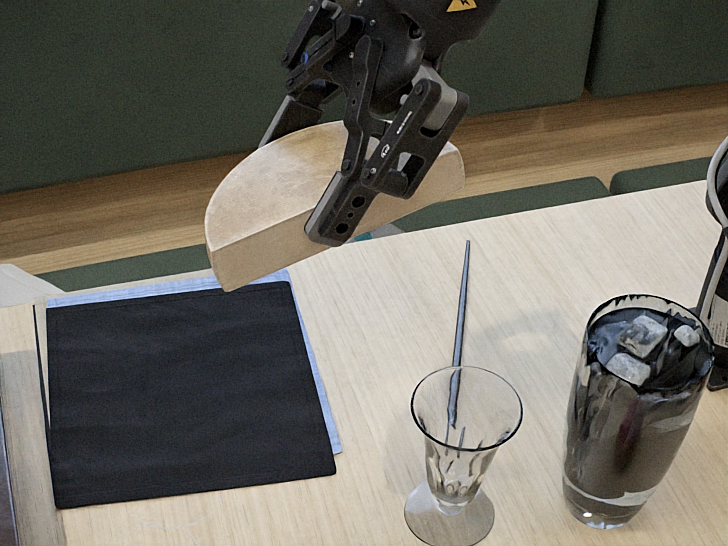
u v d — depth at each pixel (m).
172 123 1.293
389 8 0.530
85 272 1.283
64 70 1.200
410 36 0.536
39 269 1.371
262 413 0.779
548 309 0.873
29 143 1.246
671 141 1.631
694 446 0.777
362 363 0.824
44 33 1.163
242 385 0.797
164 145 1.309
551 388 0.813
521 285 0.892
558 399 0.806
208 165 1.430
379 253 0.912
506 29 1.353
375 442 0.771
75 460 0.739
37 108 1.220
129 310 0.846
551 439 0.778
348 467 0.754
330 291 0.877
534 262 0.912
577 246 0.929
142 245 1.412
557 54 1.403
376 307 0.867
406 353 0.833
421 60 0.534
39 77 1.195
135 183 1.411
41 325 0.833
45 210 1.393
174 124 1.294
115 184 1.402
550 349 0.842
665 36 1.438
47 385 0.790
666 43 1.446
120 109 1.257
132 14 1.183
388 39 0.549
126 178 1.402
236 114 1.313
